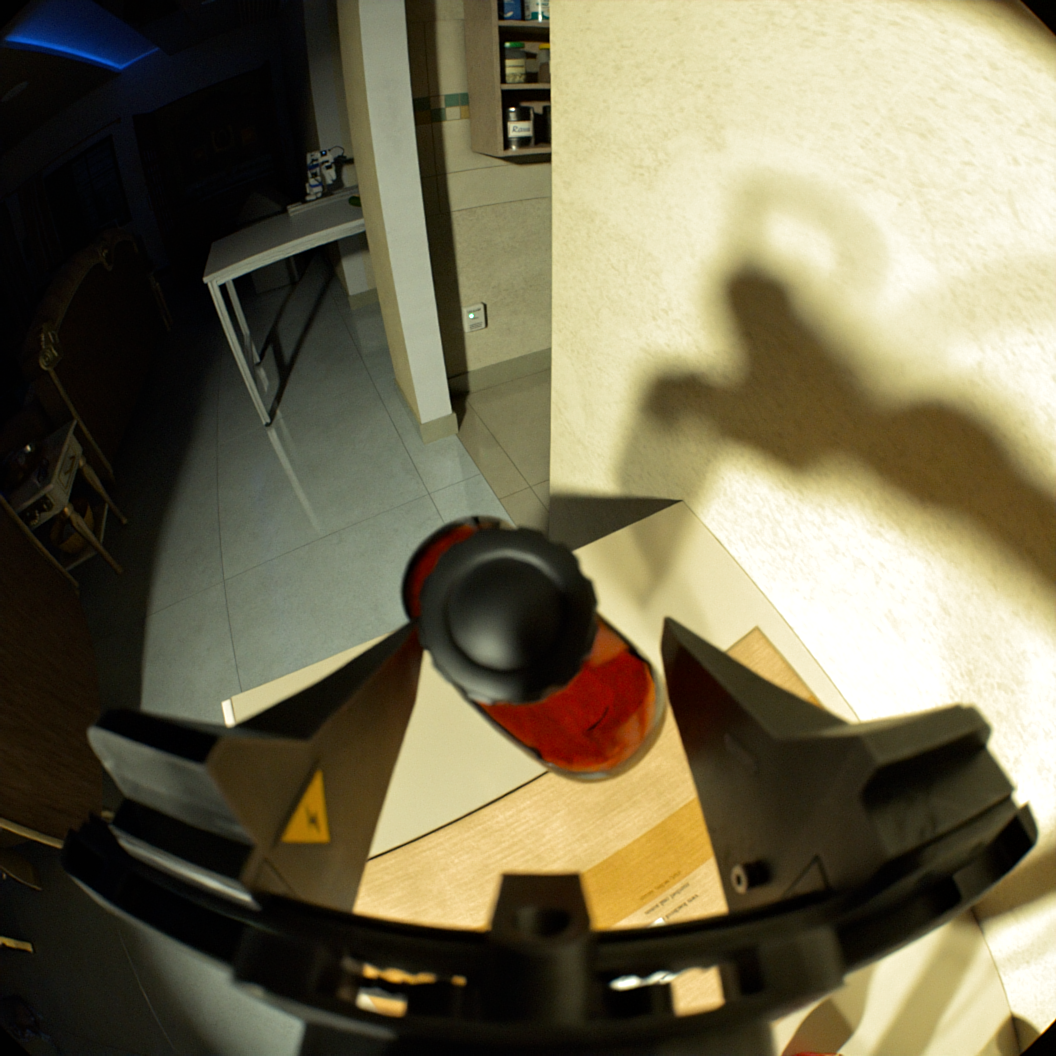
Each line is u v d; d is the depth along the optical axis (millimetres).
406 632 114
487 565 85
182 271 3500
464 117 1167
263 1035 557
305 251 3602
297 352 2381
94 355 1484
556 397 661
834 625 336
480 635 80
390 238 1215
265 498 1705
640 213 351
